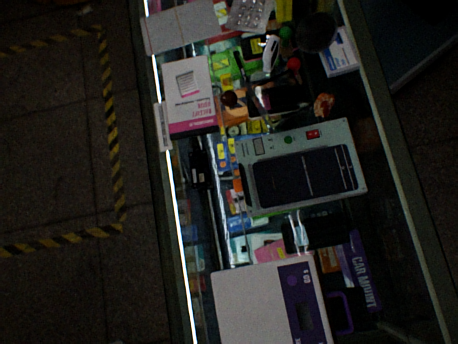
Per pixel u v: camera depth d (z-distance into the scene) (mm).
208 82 781
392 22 1518
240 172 657
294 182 682
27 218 1819
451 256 1506
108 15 2046
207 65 791
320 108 729
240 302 599
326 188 671
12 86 2023
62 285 1711
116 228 1740
